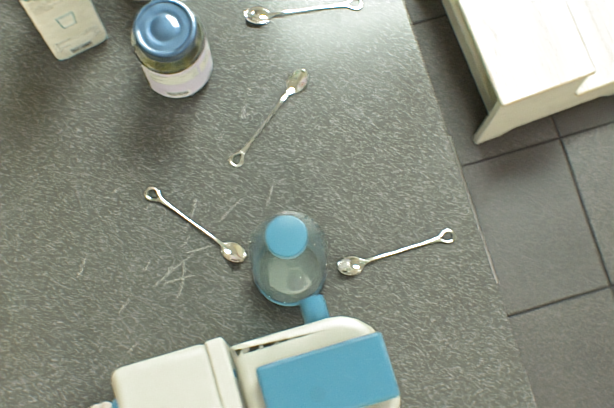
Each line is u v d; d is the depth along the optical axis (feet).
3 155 5.070
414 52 5.144
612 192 8.071
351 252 4.990
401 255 4.987
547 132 8.147
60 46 4.984
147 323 4.941
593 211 8.049
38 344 4.927
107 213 5.024
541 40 7.237
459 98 8.192
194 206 5.028
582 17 7.777
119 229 5.011
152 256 4.991
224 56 5.144
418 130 5.082
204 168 5.057
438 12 8.302
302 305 3.598
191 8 5.183
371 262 4.983
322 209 5.023
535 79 7.194
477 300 4.953
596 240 8.016
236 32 5.163
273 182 5.045
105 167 5.059
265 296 4.896
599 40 7.749
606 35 7.755
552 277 7.970
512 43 7.235
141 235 5.007
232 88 5.118
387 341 4.924
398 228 5.008
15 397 4.889
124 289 4.966
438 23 8.288
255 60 5.140
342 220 5.015
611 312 7.927
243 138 5.079
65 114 5.101
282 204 5.028
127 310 4.951
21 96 5.116
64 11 4.685
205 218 5.018
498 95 7.181
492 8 7.275
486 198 8.067
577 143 8.132
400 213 5.019
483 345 4.920
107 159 5.065
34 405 4.883
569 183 8.083
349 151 5.067
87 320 4.944
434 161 5.058
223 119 5.094
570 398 7.828
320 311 3.584
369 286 4.965
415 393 4.886
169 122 5.093
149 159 5.064
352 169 5.053
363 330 3.518
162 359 3.460
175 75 4.777
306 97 5.110
